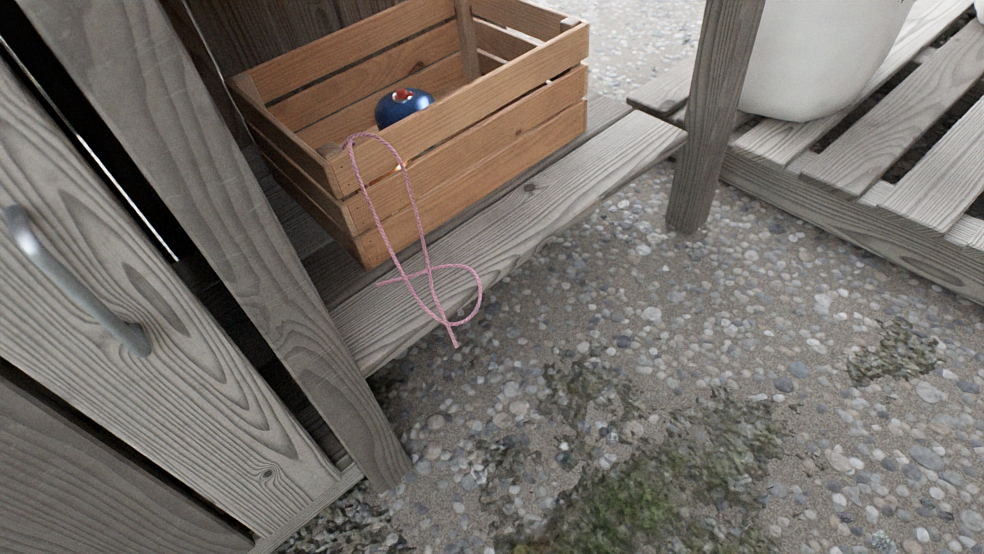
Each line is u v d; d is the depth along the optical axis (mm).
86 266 366
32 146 312
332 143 657
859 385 825
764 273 986
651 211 1123
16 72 760
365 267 770
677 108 1176
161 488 518
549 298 999
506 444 822
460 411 866
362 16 1049
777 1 924
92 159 878
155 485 511
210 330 459
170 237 1030
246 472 587
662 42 1585
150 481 504
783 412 810
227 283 430
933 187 919
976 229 877
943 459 742
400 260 789
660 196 1150
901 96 1097
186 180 365
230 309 960
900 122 1043
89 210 349
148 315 415
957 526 687
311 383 557
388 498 786
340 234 772
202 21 876
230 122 990
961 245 861
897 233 928
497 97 763
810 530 702
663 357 893
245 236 417
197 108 346
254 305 457
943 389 807
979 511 696
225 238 407
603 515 740
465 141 767
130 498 499
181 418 489
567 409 849
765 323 915
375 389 910
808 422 796
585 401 855
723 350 890
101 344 402
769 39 962
